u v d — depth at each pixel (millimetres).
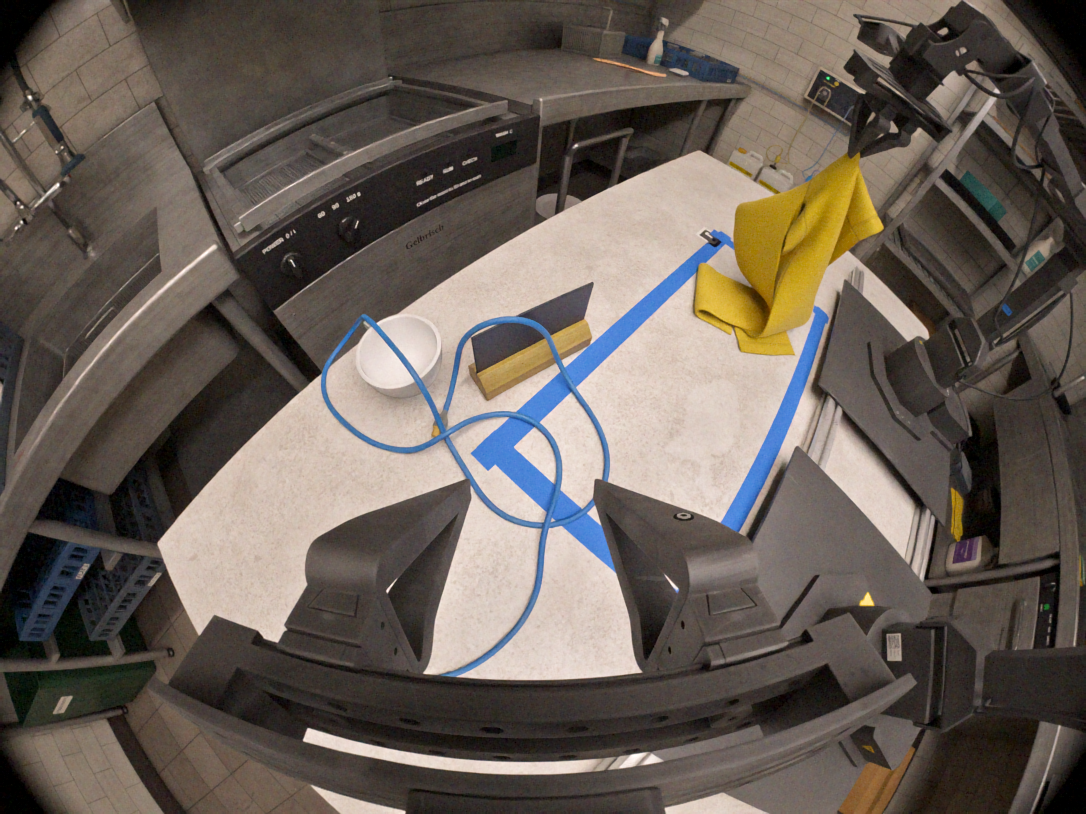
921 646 147
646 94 780
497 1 739
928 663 133
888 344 467
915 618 265
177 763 448
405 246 626
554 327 384
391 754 219
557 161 1719
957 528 943
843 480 387
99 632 379
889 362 429
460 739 54
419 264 693
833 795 168
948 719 89
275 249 403
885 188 1073
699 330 467
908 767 524
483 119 636
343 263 536
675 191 645
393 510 94
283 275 445
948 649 120
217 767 510
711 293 480
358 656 51
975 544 759
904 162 901
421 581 99
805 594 279
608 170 2091
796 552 305
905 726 162
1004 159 441
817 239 327
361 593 63
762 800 180
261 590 271
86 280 343
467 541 324
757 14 858
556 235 526
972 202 586
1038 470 506
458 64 799
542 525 331
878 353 449
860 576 285
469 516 335
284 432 348
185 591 247
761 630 55
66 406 205
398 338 381
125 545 406
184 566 259
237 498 307
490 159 609
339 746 213
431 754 55
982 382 1113
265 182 626
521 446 371
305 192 428
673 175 683
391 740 51
